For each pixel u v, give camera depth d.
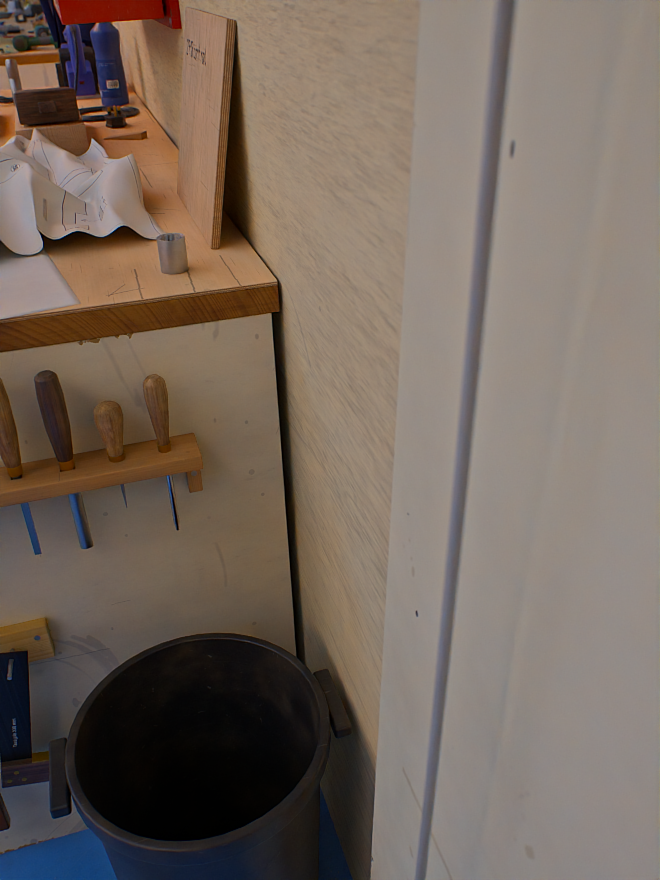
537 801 0.461
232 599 1.176
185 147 1.212
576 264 0.346
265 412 1.035
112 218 1.090
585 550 0.373
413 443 0.565
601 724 0.383
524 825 0.483
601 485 0.353
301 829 0.948
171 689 1.112
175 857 0.835
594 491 0.359
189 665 1.104
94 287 0.946
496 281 0.416
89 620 1.116
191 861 0.840
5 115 2.040
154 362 0.955
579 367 0.356
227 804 1.251
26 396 0.928
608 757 0.381
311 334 0.860
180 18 1.310
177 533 1.088
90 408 0.959
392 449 0.667
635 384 0.320
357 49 0.576
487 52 0.390
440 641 0.428
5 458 0.915
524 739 0.465
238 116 1.016
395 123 0.535
